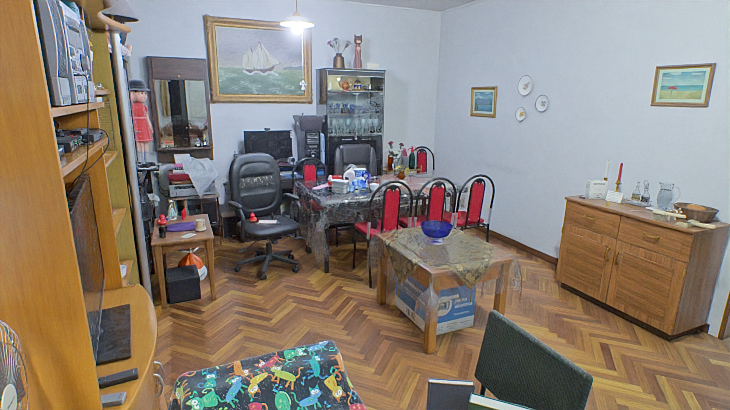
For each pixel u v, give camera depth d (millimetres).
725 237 2903
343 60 5035
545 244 4423
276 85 5044
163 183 4802
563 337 3009
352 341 2920
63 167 1222
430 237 3126
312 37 5098
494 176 5049
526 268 4216
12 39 992
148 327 1876
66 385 1224
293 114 5226
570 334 3049
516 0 4485
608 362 2732
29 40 1005
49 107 1058
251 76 4901
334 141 5093
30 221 1093
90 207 1940
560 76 4064
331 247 4711
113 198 2818
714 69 2888
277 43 4925
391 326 3117
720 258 2944
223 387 1552
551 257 4347
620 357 2787
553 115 4181
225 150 4995
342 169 4966
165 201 4856
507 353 1528
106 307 2044
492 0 4812
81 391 1245
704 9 2930
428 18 5668
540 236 4476
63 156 1425
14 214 1075
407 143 5995
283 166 5023
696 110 3031
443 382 1438
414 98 5870
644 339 3000
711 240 2836
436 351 2820
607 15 3577
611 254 3268
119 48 2678
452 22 5521
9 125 1028
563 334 3048
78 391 1242
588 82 3797
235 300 3471
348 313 3293
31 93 1031
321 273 4022
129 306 2029
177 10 4456
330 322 3159
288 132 5063
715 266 2942
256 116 5049
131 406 1422
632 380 2560
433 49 5810
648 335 3052
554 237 4307
